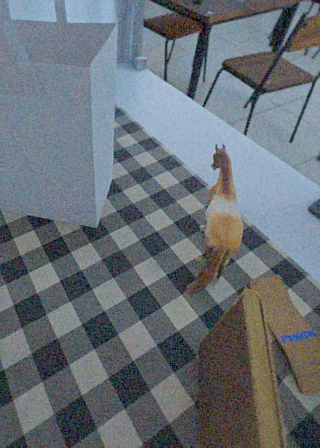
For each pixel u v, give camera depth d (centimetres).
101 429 36.4
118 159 69.7
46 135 41.9
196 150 71.9
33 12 79.5
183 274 50.1
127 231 56.0
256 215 58.5
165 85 93.1
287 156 188.2
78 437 35.9
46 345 42.8
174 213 58.9
